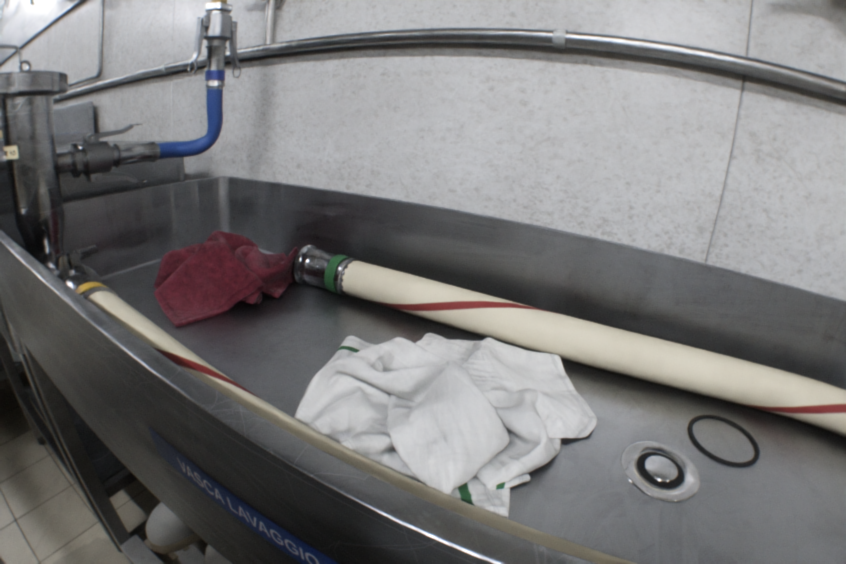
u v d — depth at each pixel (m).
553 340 0.461
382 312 0.559
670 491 0.285
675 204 0.469
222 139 0.778
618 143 0.478
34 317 0.285
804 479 0.285
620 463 0.319
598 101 0.472
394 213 0.602
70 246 0.495
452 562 0.108
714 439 0.347
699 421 0.374
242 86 0.713
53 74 0.347
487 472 0.290
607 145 0.485
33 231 0.389
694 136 0.434
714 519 0.256
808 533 0.229
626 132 0.469
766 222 0.422
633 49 0.413
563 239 0.507
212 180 0.723
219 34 0.526
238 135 0.753
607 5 0.426
